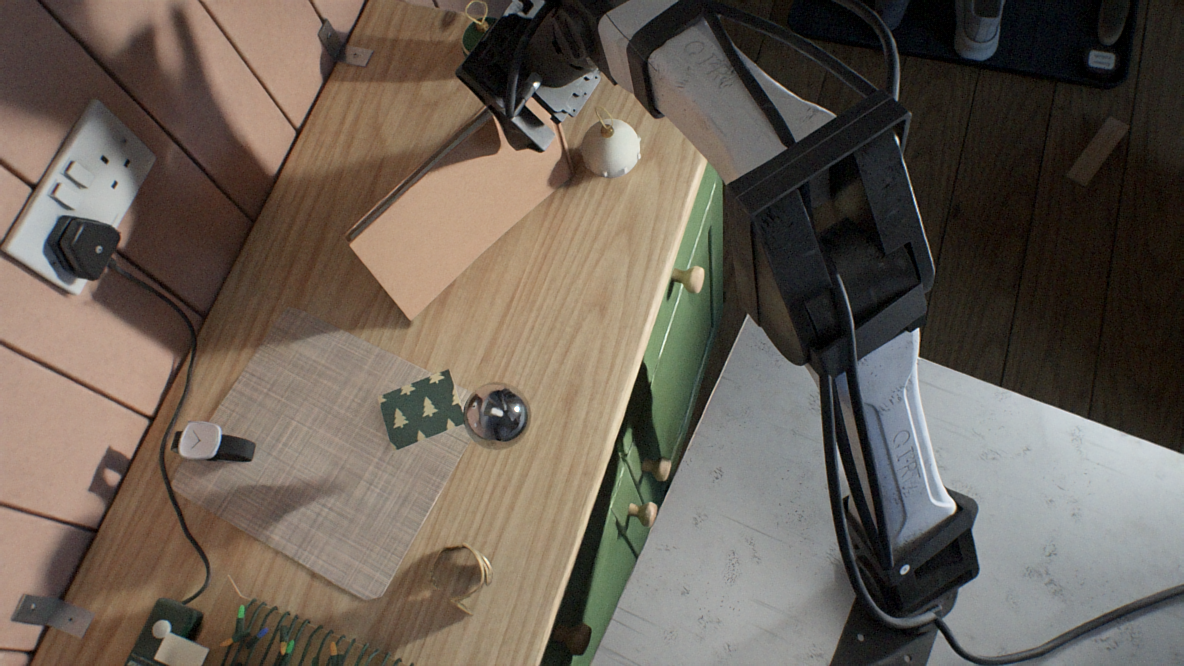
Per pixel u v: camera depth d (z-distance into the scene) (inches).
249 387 36.98
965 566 26.00
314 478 35.13
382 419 35.71
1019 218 68.28
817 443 32.95
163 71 33.19
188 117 34.98
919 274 20.07
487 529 33.57
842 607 30.72
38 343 30.88
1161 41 72.58
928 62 74.53
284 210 40.16
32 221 28.95
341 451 35.41
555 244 37.80
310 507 34.70
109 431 35.07
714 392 34.17
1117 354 63.46
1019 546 30.75
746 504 32.44
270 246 39.53
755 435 33.35
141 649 32.56
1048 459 31.72
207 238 37.73
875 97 18.56
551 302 36.80
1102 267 66.01
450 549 33.31
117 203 32.13
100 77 30.56
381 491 34.59
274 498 35.02
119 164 31.78
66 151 29.60
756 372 34.27
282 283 38.73
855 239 20.00
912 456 23.06
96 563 34.97
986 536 31.01
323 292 38.31
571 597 37.04
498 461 34.52
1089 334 64.24
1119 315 64.50
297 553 34.07
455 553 33.38
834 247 20.01
